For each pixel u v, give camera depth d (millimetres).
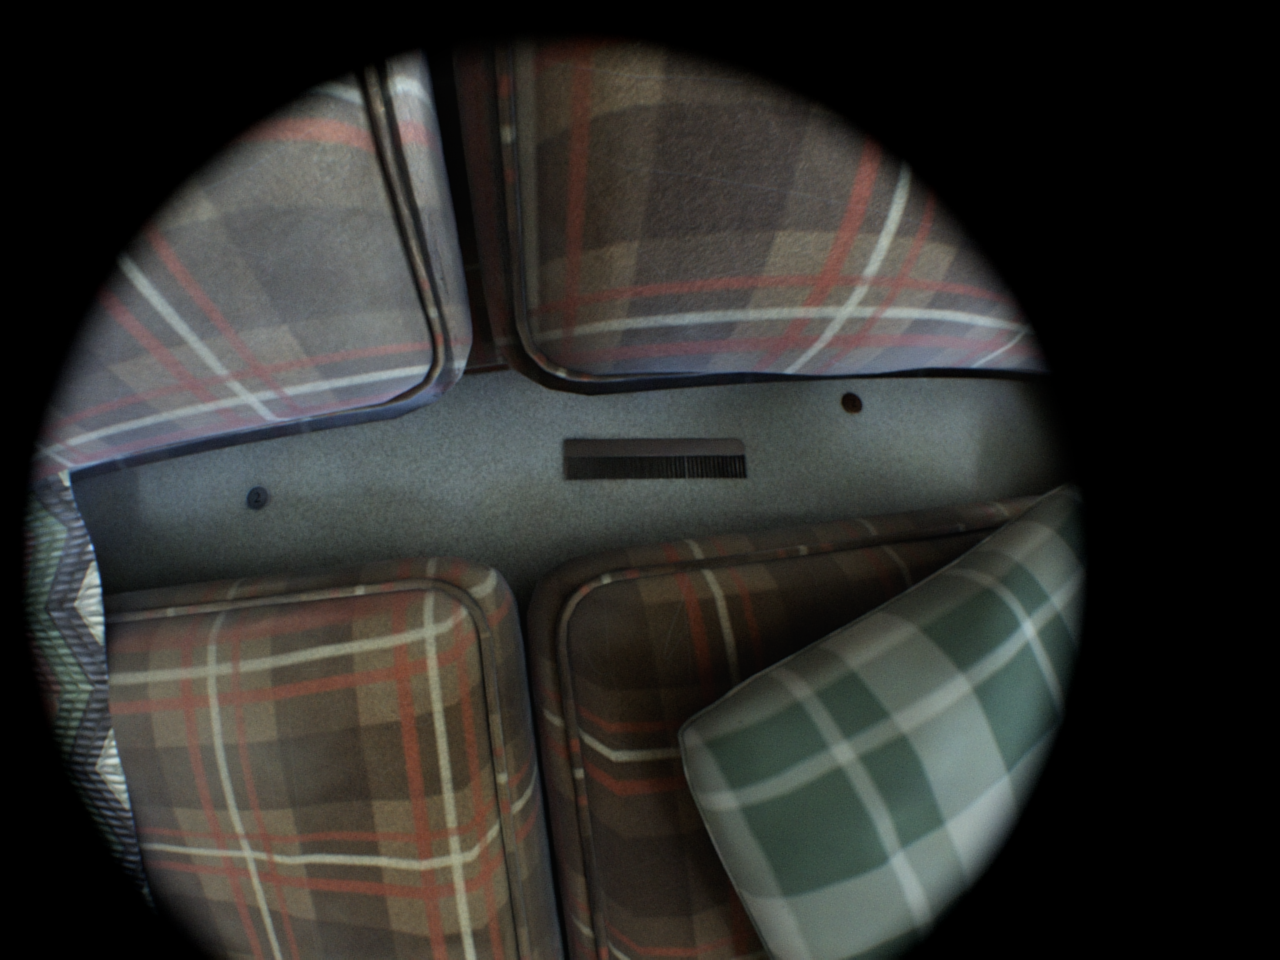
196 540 415
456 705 275
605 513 431
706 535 431
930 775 183
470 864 260
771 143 131
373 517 423
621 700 277
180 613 285
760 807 199
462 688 280
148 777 257
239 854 262
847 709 201
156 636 271
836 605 283
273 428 273
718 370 253
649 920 256
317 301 172
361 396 233
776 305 190
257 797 260
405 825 261
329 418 275
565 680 288
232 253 141
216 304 158
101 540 411
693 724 226
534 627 309
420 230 176
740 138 131
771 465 443
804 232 158
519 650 312
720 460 442
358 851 261
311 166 130
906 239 156
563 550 425
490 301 220
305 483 426
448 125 208
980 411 463
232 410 218
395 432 435
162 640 268
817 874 186
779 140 130
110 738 253
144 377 181
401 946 253
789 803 194
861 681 205
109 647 265
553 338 234
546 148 148
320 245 155
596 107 129
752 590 286
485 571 316
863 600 284
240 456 427
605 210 159
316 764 262
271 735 260
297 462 428
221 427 230
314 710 264
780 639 277
